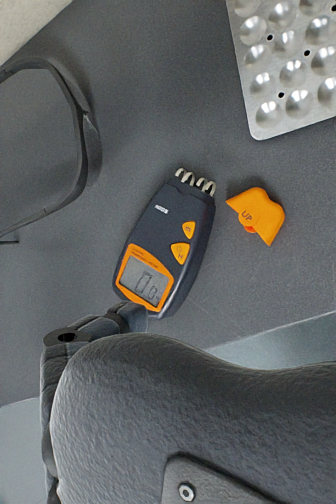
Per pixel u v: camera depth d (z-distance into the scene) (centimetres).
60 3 43.3
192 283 35.9
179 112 36.9
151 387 7.1
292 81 31.7
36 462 90.1
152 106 38.3
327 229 30.7
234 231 34.3
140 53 38.9
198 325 36.0
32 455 89.9
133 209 39.4
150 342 8.0
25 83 46.7
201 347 35.9
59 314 44.2
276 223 30.7
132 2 39.4
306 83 30.7
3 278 48.7
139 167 39.0
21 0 41.5
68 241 43.5
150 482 6.9
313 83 30.4
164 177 37.7
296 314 31.8
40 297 45.6
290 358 119.7
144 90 38.7
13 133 47.7
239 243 34.1
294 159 31.9
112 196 40.6
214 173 35.2
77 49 42.8
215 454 6.3
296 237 31.8
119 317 15.5
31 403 94.5
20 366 47.2
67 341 14.3
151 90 38.3
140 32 38.9
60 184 44.1
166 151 37.5
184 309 36.7
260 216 31.0
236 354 127.9
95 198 41.7
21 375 47.2
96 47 41.6
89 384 7.8
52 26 44.6
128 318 15.7
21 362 47.2
